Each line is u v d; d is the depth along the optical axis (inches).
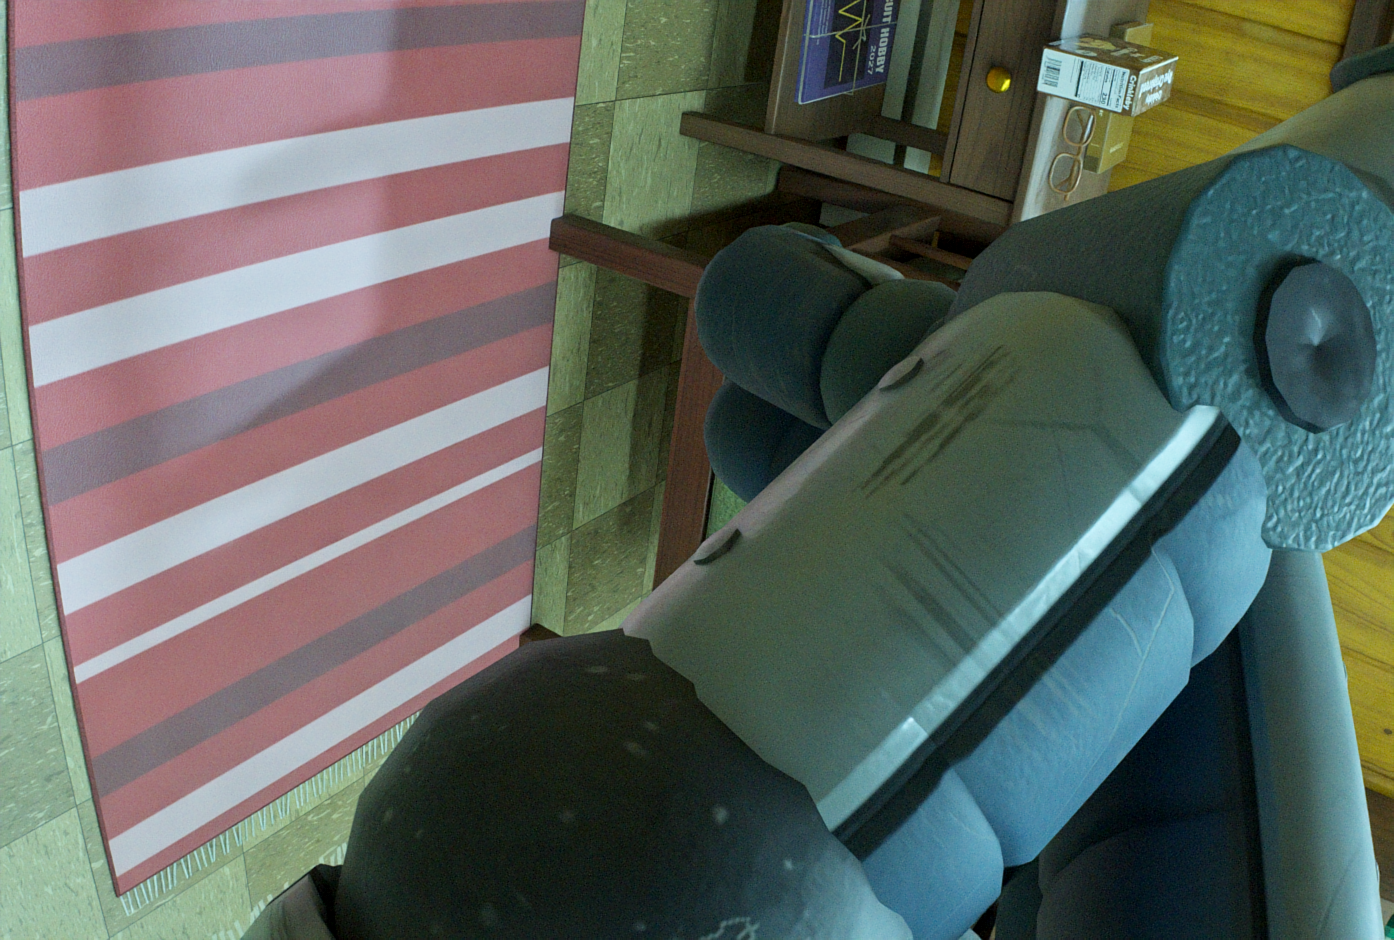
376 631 64.21
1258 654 2.25
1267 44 70.92
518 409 68.22
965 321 1.98
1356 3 66.46
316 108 48.53
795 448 4.28
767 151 69.18
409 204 55.32
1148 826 2.06
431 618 68.02
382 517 61.53
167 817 54.79
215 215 46.17
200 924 59.45
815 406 3.68
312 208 50.43
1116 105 54.43
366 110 50.92
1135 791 2.11
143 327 45.06
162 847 55.05
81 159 39.94
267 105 46.32
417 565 65.33
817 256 3.74
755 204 82.82
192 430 49.01
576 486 76.51
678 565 67.74
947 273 73.14
